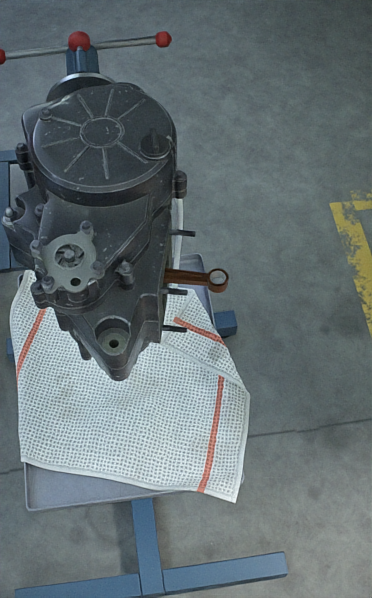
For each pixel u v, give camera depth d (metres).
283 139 2.209
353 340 1.849
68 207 0.731
